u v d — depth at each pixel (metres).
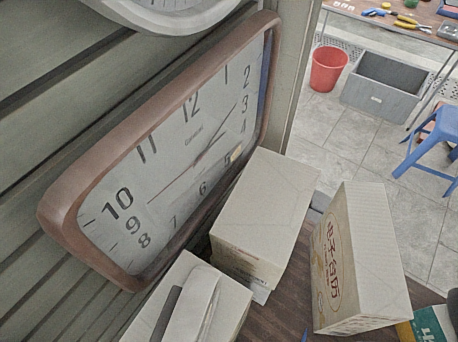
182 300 0.294
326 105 2.383
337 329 0.520
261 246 0.420
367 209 0.460
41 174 0.244
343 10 1.837
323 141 2.162
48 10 0.190
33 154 0.229
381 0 1.914
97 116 0.265
